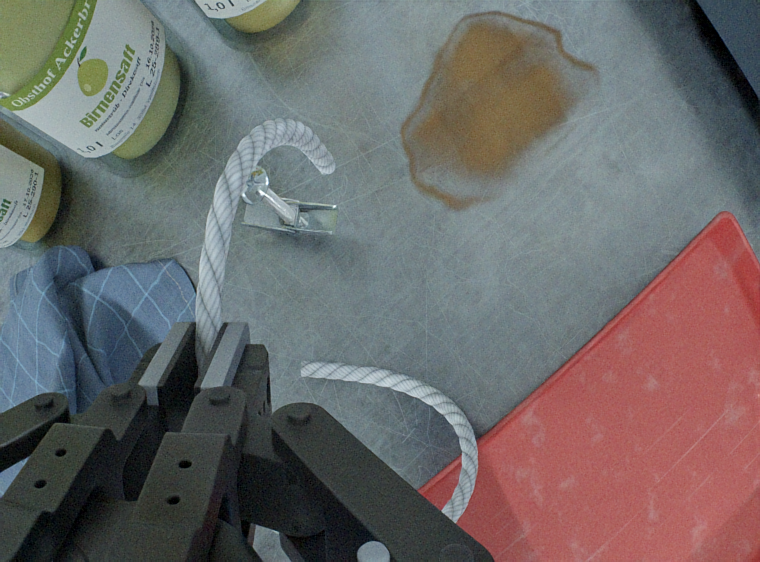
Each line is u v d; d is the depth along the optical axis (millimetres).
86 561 86
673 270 313
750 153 316
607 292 323
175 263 369
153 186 385
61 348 343
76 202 397
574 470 312
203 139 382
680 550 294
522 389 326
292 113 372
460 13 361
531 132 342
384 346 343
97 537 92
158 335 368
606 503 306
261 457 124
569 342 324
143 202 385
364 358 344
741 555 286
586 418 314
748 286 295
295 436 120
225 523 100
